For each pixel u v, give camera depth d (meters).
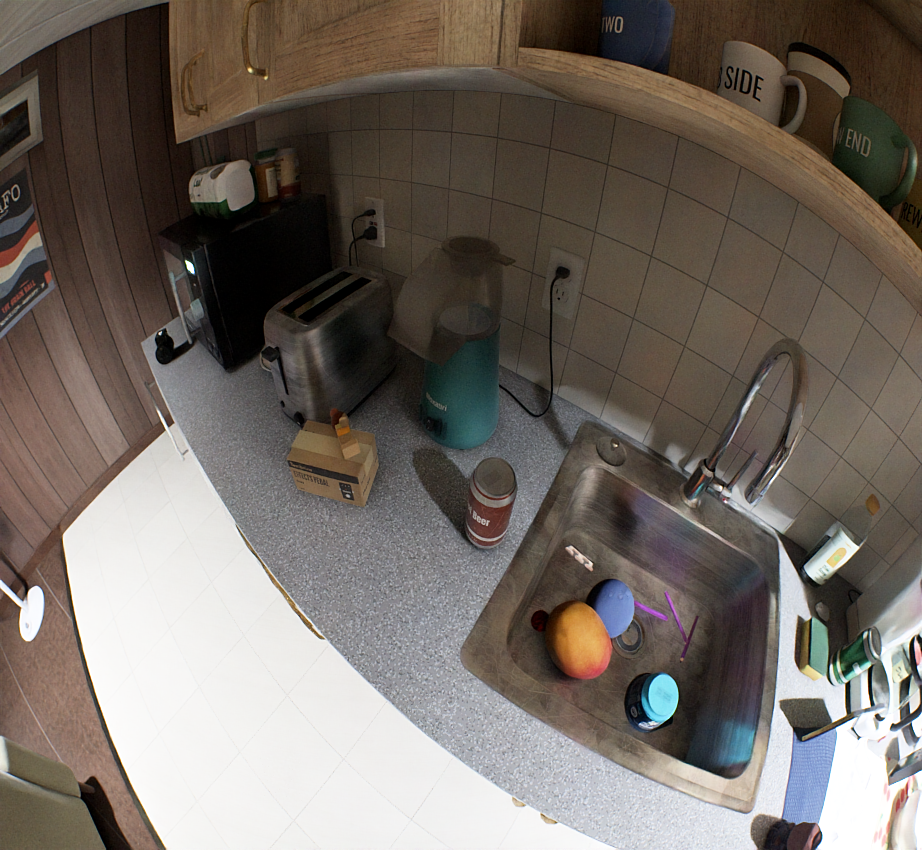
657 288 0.516
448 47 0.238
